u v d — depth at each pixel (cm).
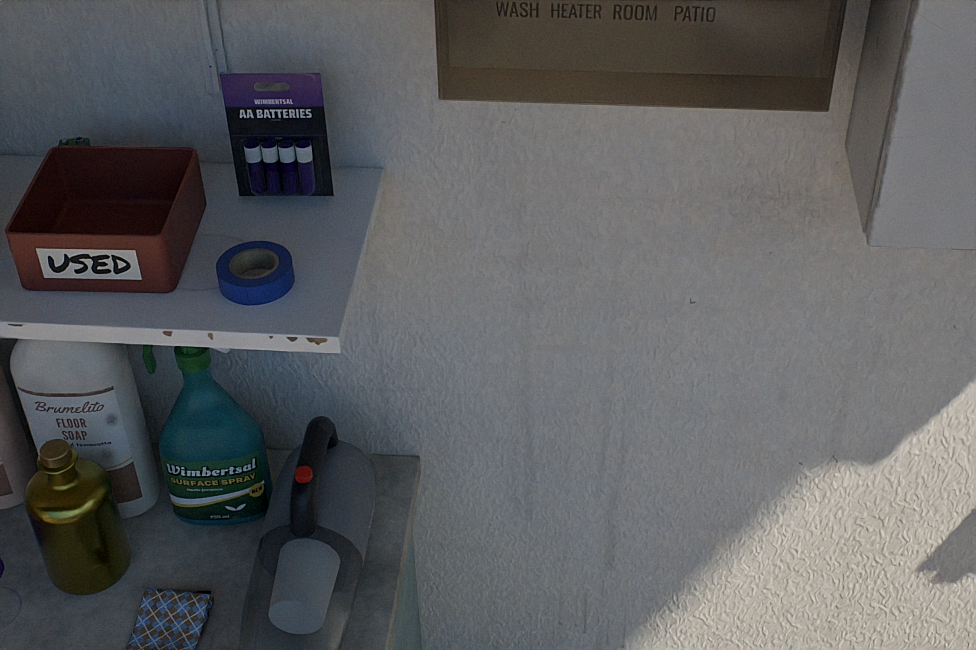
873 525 149.3
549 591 161.7
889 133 100.4
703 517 150.9
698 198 123.6
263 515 141.4
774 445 142.8
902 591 155.9
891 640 161.8
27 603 133.9
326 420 132.4
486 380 140.6
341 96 120.0
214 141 124.4
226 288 109.0
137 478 138.9
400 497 143.8
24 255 108.5
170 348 141.7
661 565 156.8
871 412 138.5
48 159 115.9
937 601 156.5
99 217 118.5
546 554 157.4
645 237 126.9
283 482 133.0
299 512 125.4
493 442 146.3
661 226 125.9
